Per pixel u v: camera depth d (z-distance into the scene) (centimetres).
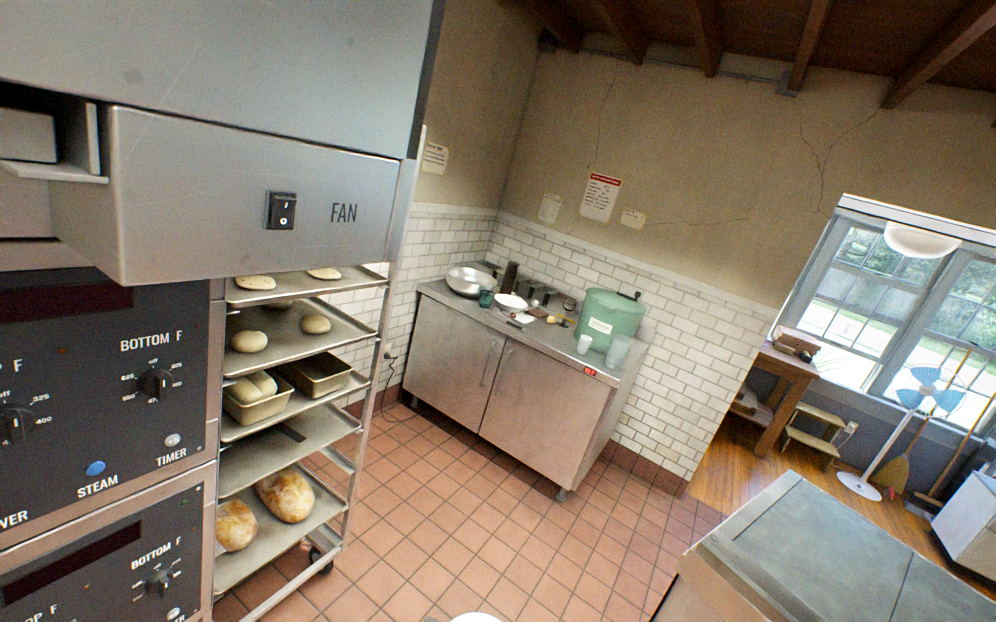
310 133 29.0
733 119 227.5
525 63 263.3
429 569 186.4
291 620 153.7
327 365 137.0
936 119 190.9
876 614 110.1
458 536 206.1
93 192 22.7
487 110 250.1
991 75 167.8
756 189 228.2
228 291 96.3
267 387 111.8
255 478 115.8
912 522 334.1
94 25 18.7
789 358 352.4
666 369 268.5
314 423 141.8
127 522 59.1
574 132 269.1
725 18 186.8
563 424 226.0
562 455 229.8
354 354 236.7
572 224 280.7
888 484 372.7
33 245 40.5
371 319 237.1
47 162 20.6
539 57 271.1
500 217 305.0
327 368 137.1
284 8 24.7
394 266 125.5
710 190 238.7
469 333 244.8
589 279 282.0
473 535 209.1
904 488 380.6
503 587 188.2
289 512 143.0
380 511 206.9
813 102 210.3
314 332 123.3
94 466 52.2
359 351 239.3
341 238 34.8
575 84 263.5
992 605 126.2
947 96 187.9
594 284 281.0
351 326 135.5
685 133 239.5
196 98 22.8
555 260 291.1
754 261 234.8
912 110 194.0
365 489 216.6
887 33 160.3
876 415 380.8
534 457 238.8
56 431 47.8
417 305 268.8
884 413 376.3
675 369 265.8
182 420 60.0
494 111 256.2
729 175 233.0
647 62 242.2
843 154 208.4
